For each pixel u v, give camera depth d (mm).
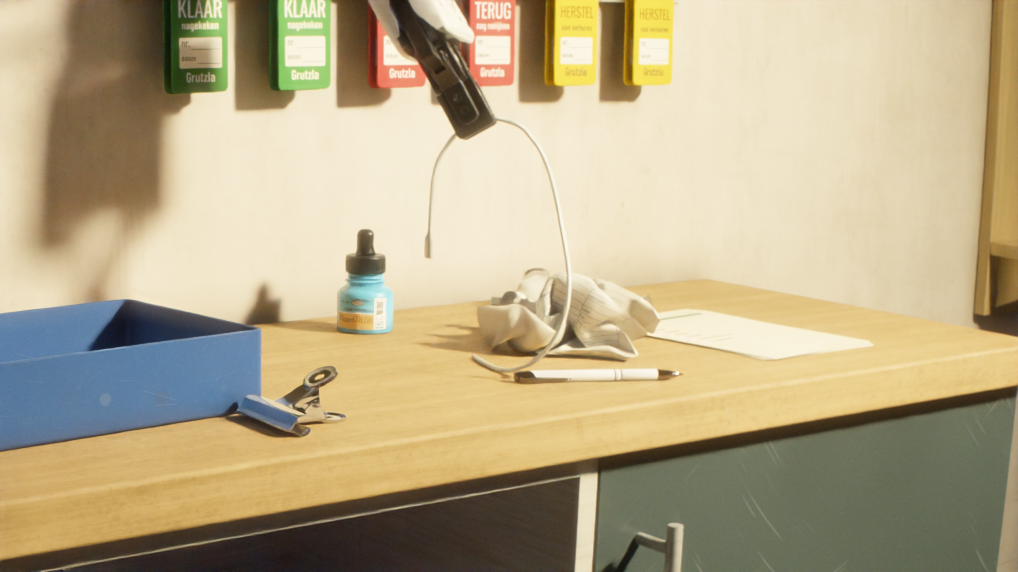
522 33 1707
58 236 1516
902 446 1490
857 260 2035
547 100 1742
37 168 1490
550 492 1333
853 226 2018
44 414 1173
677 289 1825
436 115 1679
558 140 1761
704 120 1856
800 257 1983
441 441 1201
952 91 2057
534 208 1767
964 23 2042
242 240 1607
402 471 1190
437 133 1685
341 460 1163
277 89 1558
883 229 2047
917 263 2095
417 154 1679
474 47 1636
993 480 1575
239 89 1567
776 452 1406
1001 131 2095
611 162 1804
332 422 1230
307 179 1625
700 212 1885
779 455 1409
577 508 1309
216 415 1252
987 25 2066
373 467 1177
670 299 1760
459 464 1214
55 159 1496
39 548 1067
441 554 1465
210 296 1605
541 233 1779
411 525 1495
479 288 1756
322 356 1472
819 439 1430
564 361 1443
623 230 1834
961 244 2132
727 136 1879
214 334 1306
